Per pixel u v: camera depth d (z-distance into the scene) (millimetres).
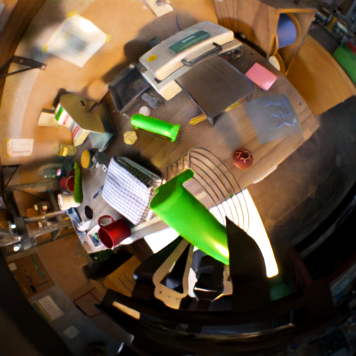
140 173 342
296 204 790
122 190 350
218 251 97
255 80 246
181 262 100
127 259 1360
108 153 454
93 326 483
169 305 60
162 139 369
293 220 797
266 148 267
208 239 91
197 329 147
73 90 340
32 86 172
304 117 205
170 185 97
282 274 588
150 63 241
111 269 1156
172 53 218
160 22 241
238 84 217
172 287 86
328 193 595
